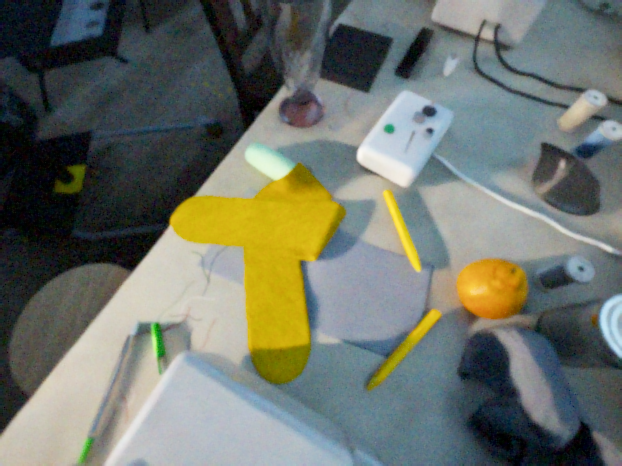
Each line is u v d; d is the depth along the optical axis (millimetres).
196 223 401
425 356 340
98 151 1380
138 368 332
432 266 383
